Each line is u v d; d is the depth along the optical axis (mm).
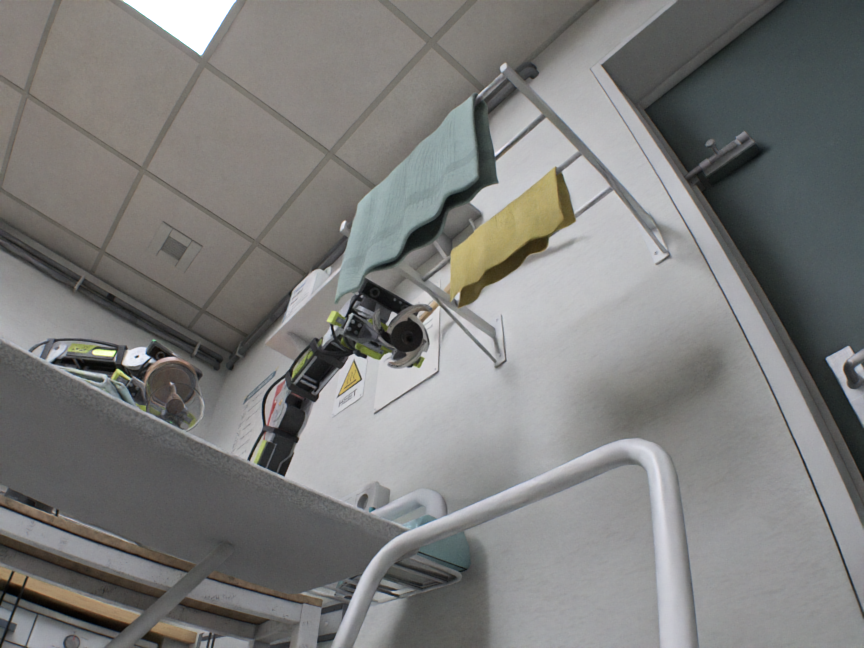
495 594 761
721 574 529
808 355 748
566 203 792
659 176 952
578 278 994
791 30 1094
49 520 741
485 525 855
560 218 746
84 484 611
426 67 1801
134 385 930
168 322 2762
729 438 607
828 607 425
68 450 548
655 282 835
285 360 2144
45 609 1269
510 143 804
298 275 2526
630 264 902
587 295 951
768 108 1052
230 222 2315
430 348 1281
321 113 1940
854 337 699
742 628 479
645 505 652
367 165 2096
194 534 696
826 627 417
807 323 774
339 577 783
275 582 826
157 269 2530
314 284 1863
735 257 919
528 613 698
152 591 959
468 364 1134
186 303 2685
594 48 1434
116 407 502
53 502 669
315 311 1732
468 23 1682
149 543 744
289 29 1712
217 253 2447
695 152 1180
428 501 830
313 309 1725
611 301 895
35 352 2154
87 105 1903
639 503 661
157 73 1819
